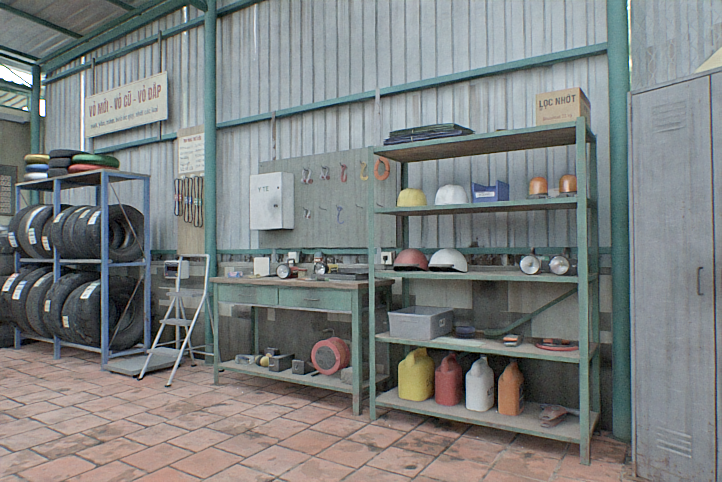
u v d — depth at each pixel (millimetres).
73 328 4413
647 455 2182
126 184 5568
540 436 2484
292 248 4211
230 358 4475
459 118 3382
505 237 3202
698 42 2498
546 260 2819
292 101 4223
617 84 2685
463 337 2978
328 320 3876
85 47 5891
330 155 3854
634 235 2239
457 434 2774
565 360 2424
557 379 2945
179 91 5029
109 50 5749
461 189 2949
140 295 4679
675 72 2536
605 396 2802
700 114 2002
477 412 2791
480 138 2678
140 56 5405
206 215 4504
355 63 3852
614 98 2696
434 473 2296
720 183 1940
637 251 2226
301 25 4166
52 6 5296
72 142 6181
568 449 2549
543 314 2993
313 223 3940
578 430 2499
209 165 4507
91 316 4253
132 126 5297
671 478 2094
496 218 3233
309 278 3386
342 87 3915
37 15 5474
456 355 3295
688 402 2038
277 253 4177
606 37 2886
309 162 3968
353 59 3888
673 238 2093
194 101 4903
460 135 2799
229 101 4627
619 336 2671
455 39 3424
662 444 2127
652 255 2169
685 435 2045
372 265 3033
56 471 2327
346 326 3782
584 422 2370
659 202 2143
